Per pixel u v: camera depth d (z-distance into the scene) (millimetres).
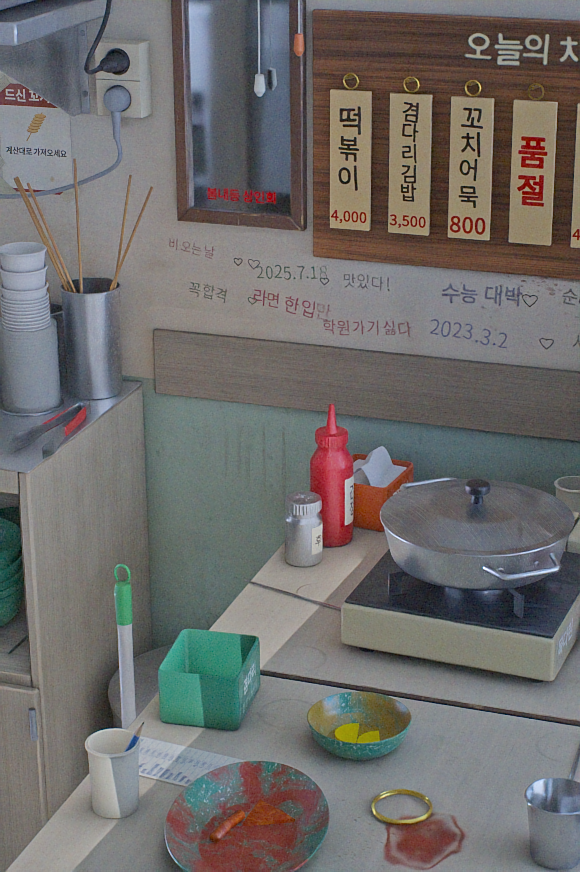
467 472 2760
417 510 2299
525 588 2314
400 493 2377
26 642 2755
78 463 2690
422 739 2113
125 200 2697
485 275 2644
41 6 2559
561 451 2698
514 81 2519
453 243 2628
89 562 2767
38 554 2597
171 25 2672
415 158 2580
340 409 2781
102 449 2766
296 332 2775
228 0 2620
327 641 2343
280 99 2645
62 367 2863
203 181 2729
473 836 1926
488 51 2516
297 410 2819
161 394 2889
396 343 2726
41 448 2619
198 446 2899
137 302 2847
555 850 1857
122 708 2561
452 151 2559
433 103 2567
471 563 2206
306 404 2797
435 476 2780
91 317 2757
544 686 2228
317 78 2611
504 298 2646
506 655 2220
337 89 2589
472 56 2526
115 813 1959
